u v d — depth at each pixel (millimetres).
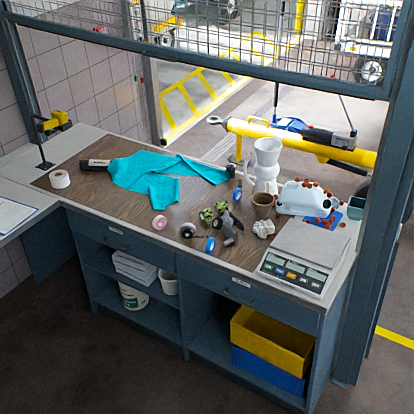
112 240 2516
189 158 2852
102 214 2455
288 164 4464
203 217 2358
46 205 2528
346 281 2231
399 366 2789
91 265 2857
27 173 2772
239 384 2715
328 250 2056
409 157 1814
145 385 2728
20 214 2467
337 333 2511
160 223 2347
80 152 2938
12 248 3219
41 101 3048
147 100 3957
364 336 2447
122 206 2501
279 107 5377
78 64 3216
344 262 2135
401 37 1575
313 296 1965
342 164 3945
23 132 3003
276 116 4781
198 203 2502
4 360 2897
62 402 2672
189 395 2672
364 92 1727
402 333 2962
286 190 2329
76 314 3142
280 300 2066
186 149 4733
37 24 2416
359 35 5458
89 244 2863
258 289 2104
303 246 2079
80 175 2740
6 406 2673
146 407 2628
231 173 2648
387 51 5164
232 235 2208
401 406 2608
